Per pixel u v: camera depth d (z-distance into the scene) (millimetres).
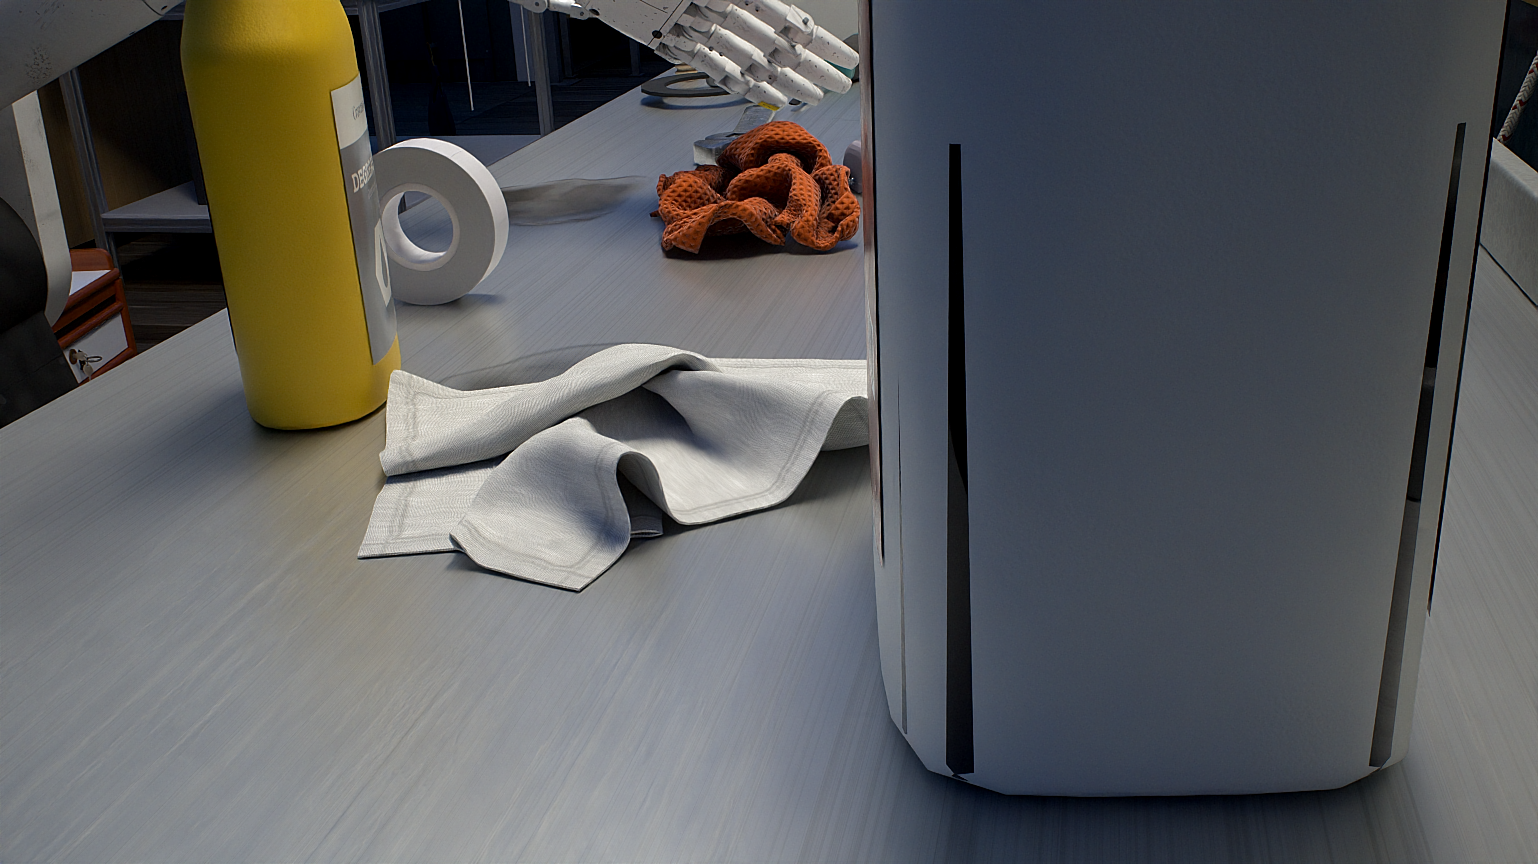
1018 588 278
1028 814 297
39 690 362
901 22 255
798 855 288
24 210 1096
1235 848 284
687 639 370
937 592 288
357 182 514
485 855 293
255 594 405
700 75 1219
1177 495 269
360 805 311
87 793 320
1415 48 239
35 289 1099
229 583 412
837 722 332
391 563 419
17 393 1065
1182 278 254
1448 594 372
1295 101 242
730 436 471
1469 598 370
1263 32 238
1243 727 286
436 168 639
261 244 493
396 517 444
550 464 435
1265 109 243
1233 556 273
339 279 507
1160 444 265
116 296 2751
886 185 274
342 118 501
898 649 309
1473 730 316
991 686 288
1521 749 309
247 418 537
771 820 299
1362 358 259
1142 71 241
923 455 279
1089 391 262
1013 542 275
